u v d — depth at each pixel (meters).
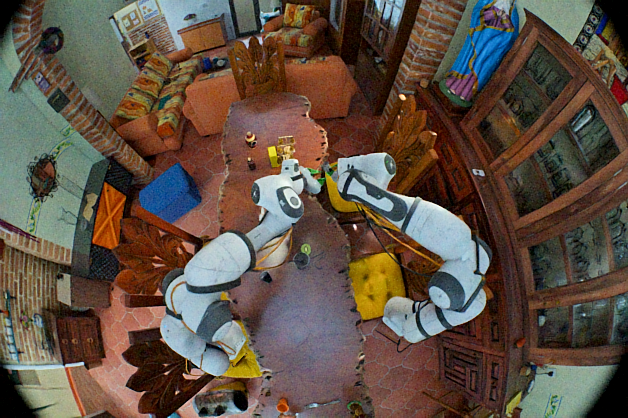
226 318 0.374
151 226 0.780
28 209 0.458
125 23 2.009
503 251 0.792
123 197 1.568
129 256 0.596
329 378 0.734
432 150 0.819
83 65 0.888
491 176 0.951
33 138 0.466
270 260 0.980
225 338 0.662
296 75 1.696
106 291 1.352
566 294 0.329
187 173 1.913
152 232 0.783
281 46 1.271
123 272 0.536
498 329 0.705
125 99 1.580
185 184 1.641
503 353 0.590
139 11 1.957
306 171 0.772
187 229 1.804
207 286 0.354
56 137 0.775
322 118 2.317
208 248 0.401
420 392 1.154
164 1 2.078
